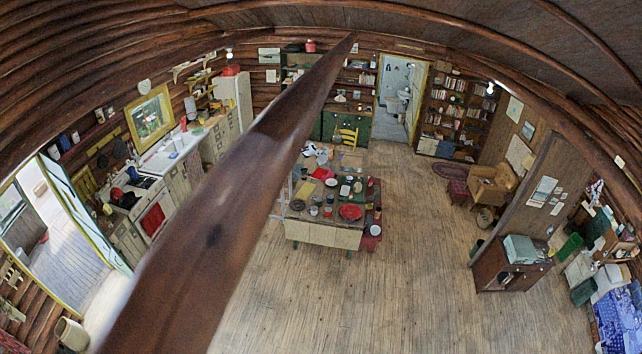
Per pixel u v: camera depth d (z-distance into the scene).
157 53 2.867
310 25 4.144
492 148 4.158
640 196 0.357
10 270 0.884
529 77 3.158
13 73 0.762
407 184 4.284
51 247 2.557
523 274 2.113
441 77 4.168
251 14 3.657
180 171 3.302
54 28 1.056
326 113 4.880
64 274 2.260
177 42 3.217
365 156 3.578
